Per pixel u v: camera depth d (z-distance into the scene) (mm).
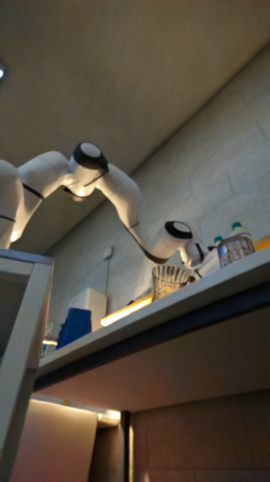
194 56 1943
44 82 2083
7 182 688
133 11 1786
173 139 2292
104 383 976
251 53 1932
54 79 2065
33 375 720
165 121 2254
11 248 3509
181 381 927
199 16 1798
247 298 486
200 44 1896
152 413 1227
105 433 1384
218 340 671
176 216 1760
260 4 1760
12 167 711
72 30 1862
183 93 2105
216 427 1005
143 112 2207
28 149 2476
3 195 691
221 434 984
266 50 1866
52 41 1908
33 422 1093
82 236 2870
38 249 3507
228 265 492
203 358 763
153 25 1831
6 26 1866
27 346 345
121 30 1852
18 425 652
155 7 1771
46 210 3002
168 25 1830
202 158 1843
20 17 1830
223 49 1915
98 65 1991
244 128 1660
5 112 2253
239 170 1521
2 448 284
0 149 2490
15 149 2482
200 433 1038
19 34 1891
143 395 1077
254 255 463
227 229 1383
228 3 1756
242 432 940
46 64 2002
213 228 1459
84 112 2221
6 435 291
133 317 624
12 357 334
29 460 1038
